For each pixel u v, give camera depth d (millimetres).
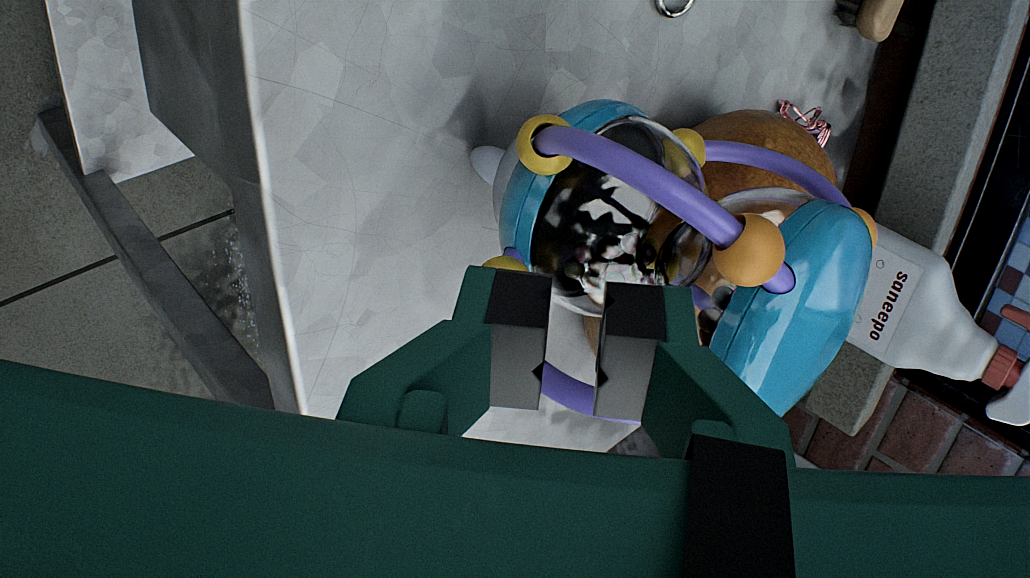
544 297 123
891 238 575
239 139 251
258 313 307
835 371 740
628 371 117
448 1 269
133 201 1068
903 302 561
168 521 70
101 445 77
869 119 663
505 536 73
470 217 334
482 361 116
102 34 709
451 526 73
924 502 77
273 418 85
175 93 305
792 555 67
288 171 255
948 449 716
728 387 104
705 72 416
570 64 333
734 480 78
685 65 398
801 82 514
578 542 72
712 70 420
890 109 643
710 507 73
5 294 970
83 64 708
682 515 75
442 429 96
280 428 83
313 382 311
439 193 313
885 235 579
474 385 117
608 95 363
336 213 279
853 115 621
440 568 69
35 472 73
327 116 256
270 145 245
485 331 113
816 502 77
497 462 81
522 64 312
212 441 80
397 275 318
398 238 308
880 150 666
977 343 532
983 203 623
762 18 435
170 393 87
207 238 1195
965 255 654
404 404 97
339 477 77
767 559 66
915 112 582
